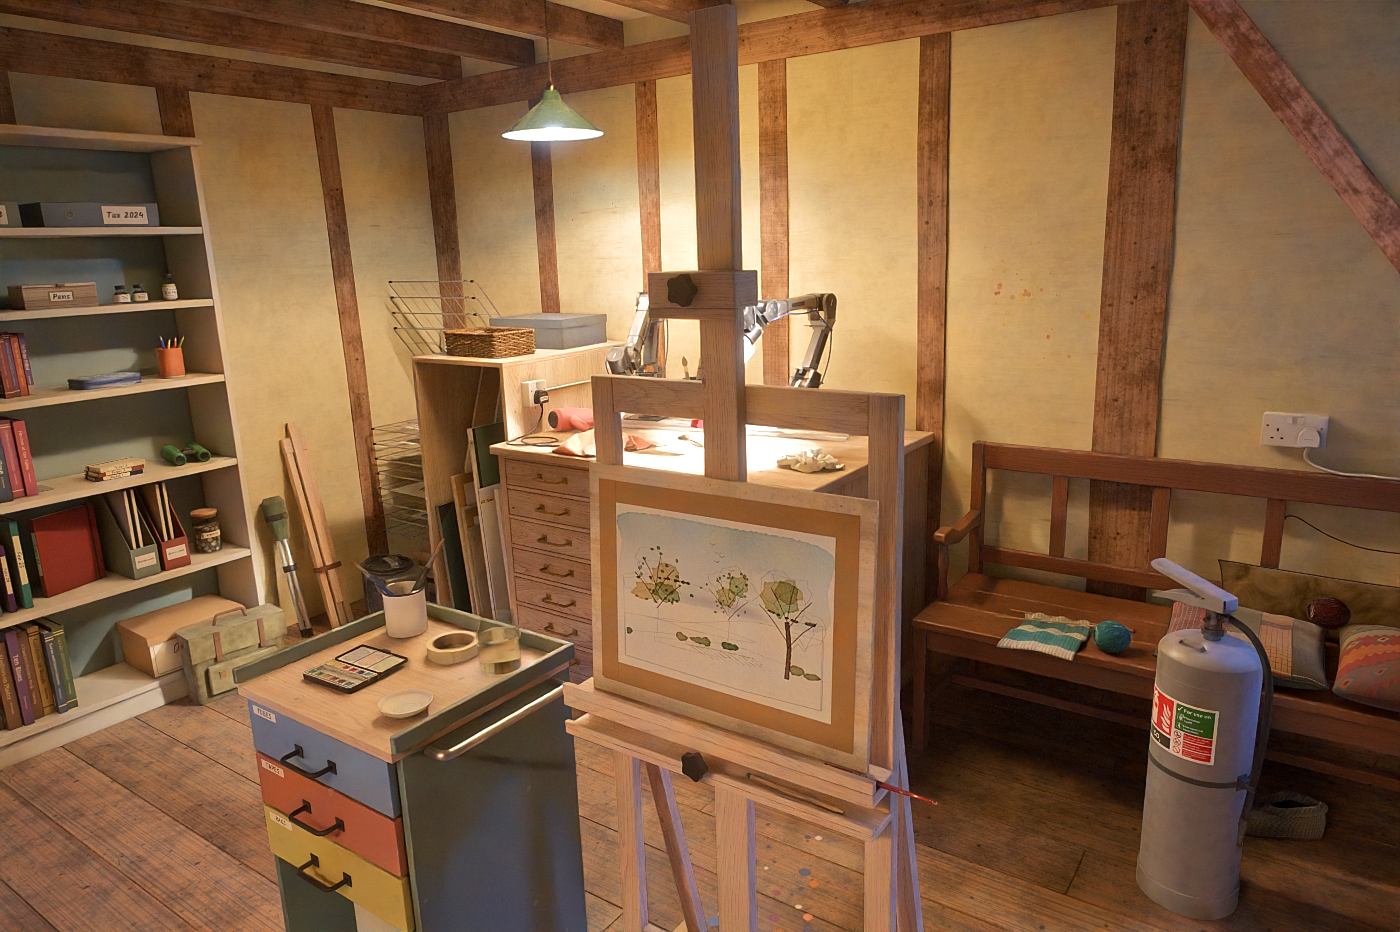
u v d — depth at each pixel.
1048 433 2.865
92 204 2.877
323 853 1.632
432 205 4.231
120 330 3.221
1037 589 2.867
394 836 1.484
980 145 2.805
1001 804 2.498
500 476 3.124
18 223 2.739
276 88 3.584
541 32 3.146
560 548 3.030
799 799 1.389
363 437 4.066
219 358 3.249
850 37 2.957
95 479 3.023
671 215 3.501
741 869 1.560
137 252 3.239
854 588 1.300
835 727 1.352
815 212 3.160
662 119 3.436
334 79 3.777
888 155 2.974
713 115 1.295
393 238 4.094
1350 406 2.409
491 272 4.113
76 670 3.220
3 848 2.455
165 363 3.175
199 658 3.163
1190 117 2.480
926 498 3.125
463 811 1.571
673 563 1.483
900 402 1.255
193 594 3.525
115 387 3.008
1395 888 2.134
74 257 3.083
